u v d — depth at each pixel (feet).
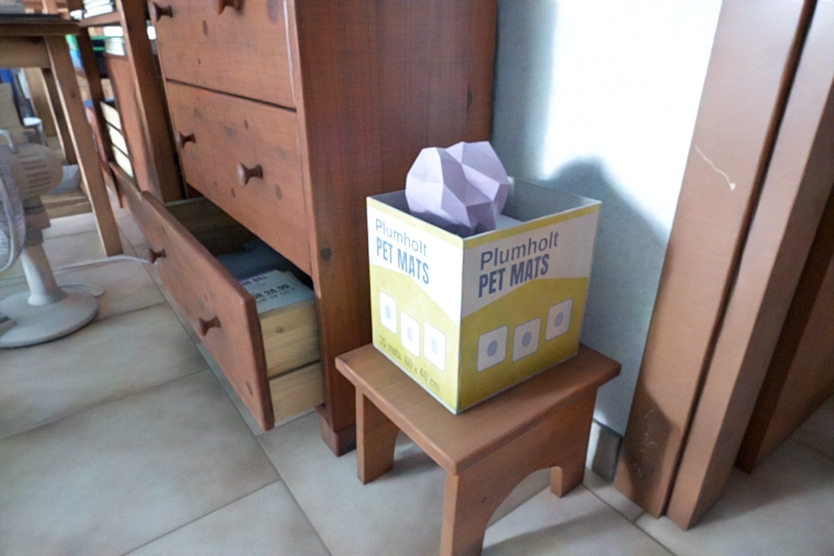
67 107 4.193
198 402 2.866
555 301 1.865
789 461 2.436
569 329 1.986
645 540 2.065
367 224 2.103
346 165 1.951
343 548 2.043
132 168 4.782
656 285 1.919
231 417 2.751
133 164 4.668
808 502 2.224
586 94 1.950
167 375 3.098
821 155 1.494
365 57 1.845
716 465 2.005
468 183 1.712
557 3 1.950
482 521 1.887
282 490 2.307
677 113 1.697
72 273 4.447
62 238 5.231
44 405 2.853
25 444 2.582
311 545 2.057
